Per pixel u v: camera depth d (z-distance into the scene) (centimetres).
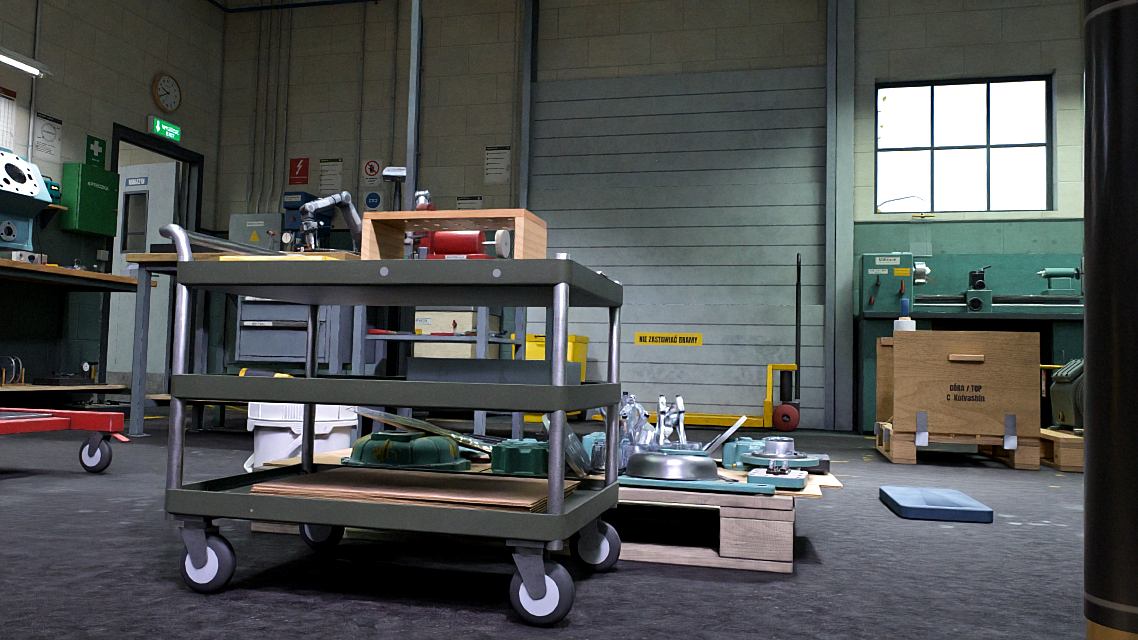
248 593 147.5
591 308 667.4
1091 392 16.4
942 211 638.0
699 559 176.2
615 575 166.9
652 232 665.2
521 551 132.6
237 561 170.6
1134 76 16.0
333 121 748.5
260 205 760.2
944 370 391.4
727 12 672.9
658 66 683.2
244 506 142.4
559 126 694.0
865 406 573.0
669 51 681.9
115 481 275.8
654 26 686.1
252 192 762.9
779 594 155.7
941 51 633.5
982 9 628.7
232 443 410.1
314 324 188.6
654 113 676.2
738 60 668.5
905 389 394.8
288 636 125.0
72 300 619.0
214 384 145.2
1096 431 16.2
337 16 754.2
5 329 566.6
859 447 476.5
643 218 667.6
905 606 149.7
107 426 291.9
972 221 620.9
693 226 657.9
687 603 148.1
